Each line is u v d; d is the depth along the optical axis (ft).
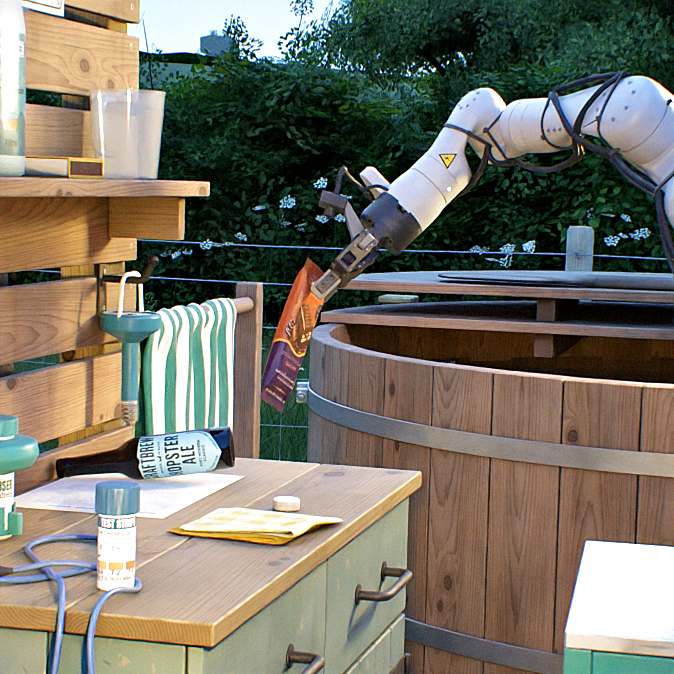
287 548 5.897
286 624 5.765
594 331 11.980
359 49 44.618
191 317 9.048
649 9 41.826
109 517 5.213
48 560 5.629
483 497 9.653
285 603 5.739
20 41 5.976
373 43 44.288
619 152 6.592
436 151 7.389
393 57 44.049
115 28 7.702
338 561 6.391
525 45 41.850
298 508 6.559
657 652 5.017
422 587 10.005
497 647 9.650
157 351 8.606
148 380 8.530
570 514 9.363
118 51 7.584
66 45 7.059
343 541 6.266
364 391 10.413
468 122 7.353
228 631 5.020
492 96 7.391
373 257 7.325
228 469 7.445
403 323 12.345
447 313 12.754
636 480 9.197
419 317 12.314
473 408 9.666
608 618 5.227
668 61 39.301
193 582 5.373
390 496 6.969
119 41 7.590
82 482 7.029
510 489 9.547
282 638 5.728
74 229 7.223
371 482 7.225
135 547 5.281
